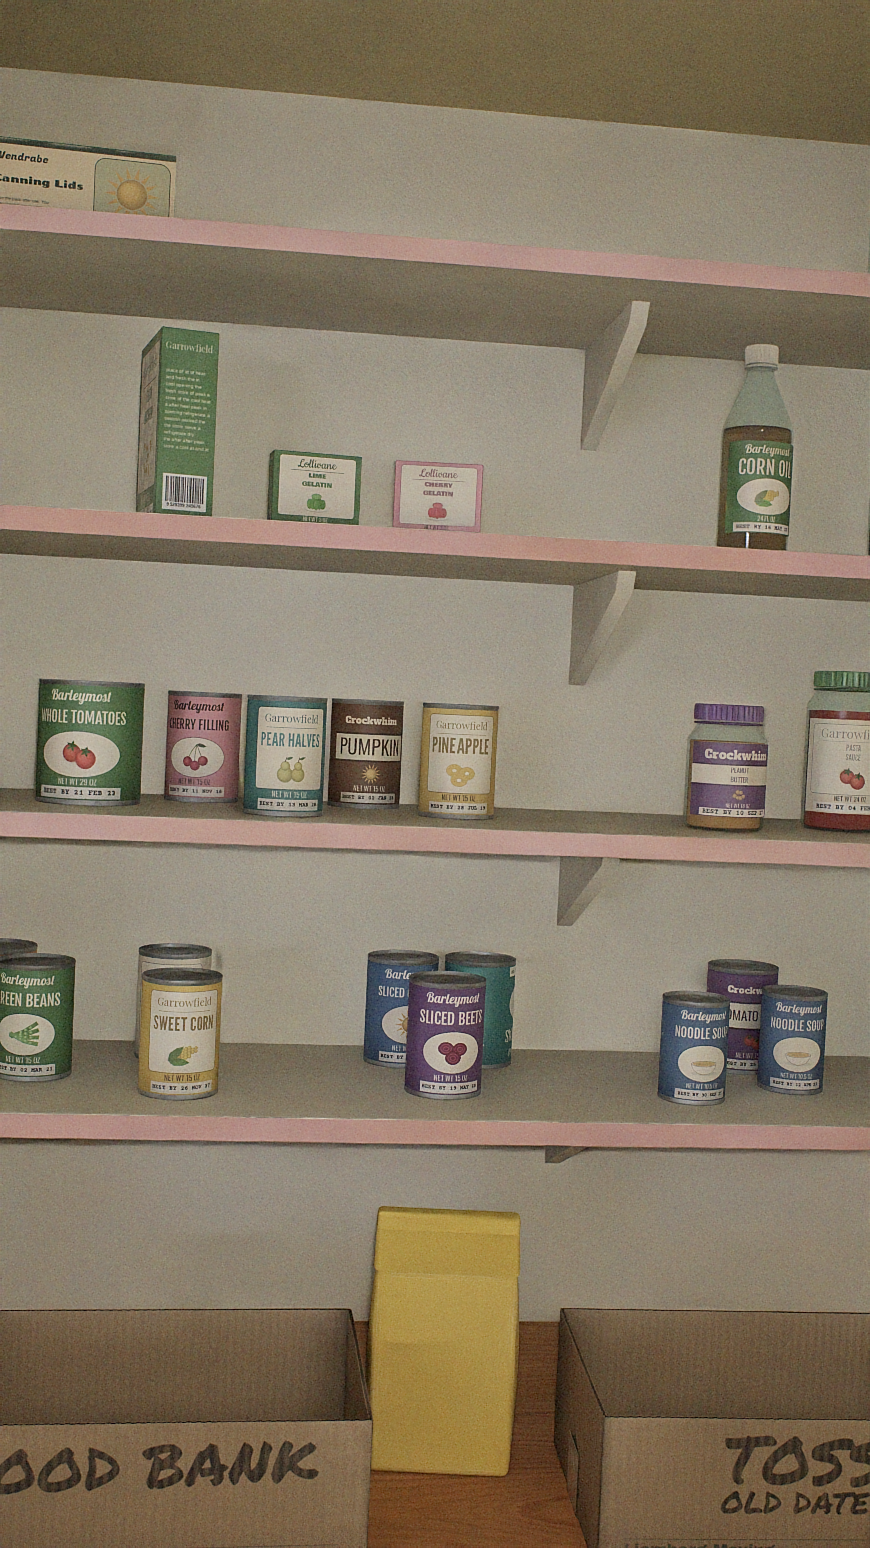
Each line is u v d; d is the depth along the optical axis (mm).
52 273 1543
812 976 1829
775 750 1812
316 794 1513
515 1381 1441
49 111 1689
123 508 1717
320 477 1518
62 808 1473
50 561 1711
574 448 1770
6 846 1720
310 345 1732
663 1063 1588
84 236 1410
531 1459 1475
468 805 1565
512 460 1762
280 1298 1776
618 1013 1805
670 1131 1496
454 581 1761
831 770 1631
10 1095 1486
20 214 1391
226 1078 1590
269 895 1754
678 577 1601
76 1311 1442
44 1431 1218
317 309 1637
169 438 1511
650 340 1705
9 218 1390
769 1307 1842
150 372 1559
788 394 1794
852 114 1703
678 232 1772
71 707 1516
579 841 1473
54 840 1725
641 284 1482
